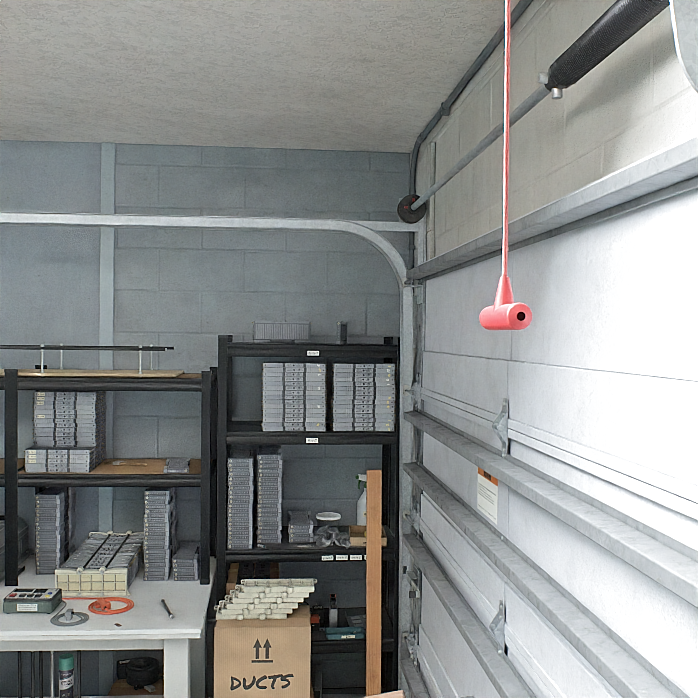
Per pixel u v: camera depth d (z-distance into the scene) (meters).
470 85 2.594
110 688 3.653
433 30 2.234
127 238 3.634
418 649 3.055
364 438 3.274
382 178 3.742
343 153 3.722
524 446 1.839
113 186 3.610
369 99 2.908
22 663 3.624
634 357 1.281
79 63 2.539
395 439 3.286
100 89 2.814
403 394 3.199
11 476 3.134
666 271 1.179
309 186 3.710
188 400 3.675
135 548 3.370
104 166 3.605
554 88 1.539
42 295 3.601
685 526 1.113
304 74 2.634
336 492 3.750
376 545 3.270
